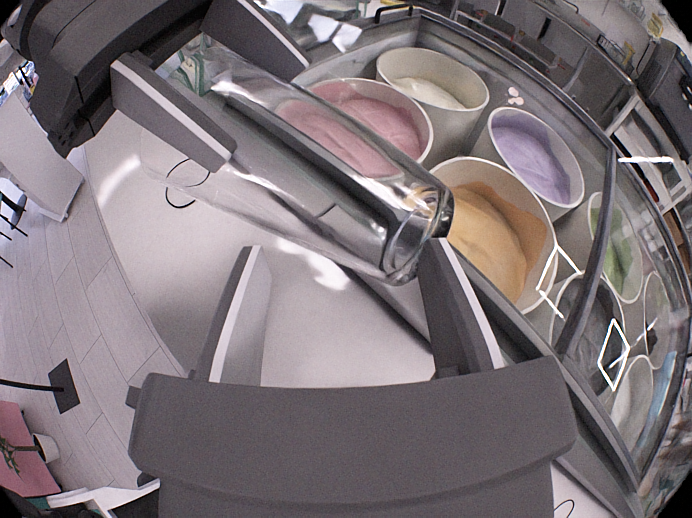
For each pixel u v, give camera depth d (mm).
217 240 260
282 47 96
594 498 131
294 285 247
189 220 267
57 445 672
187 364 218
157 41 73
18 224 1215
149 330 1031
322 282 248
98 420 832
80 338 977
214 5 75
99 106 64
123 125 329
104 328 1012
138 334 1020
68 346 949
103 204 275
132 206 273
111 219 267
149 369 970
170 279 245
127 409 886
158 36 72
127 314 1048
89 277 1097
